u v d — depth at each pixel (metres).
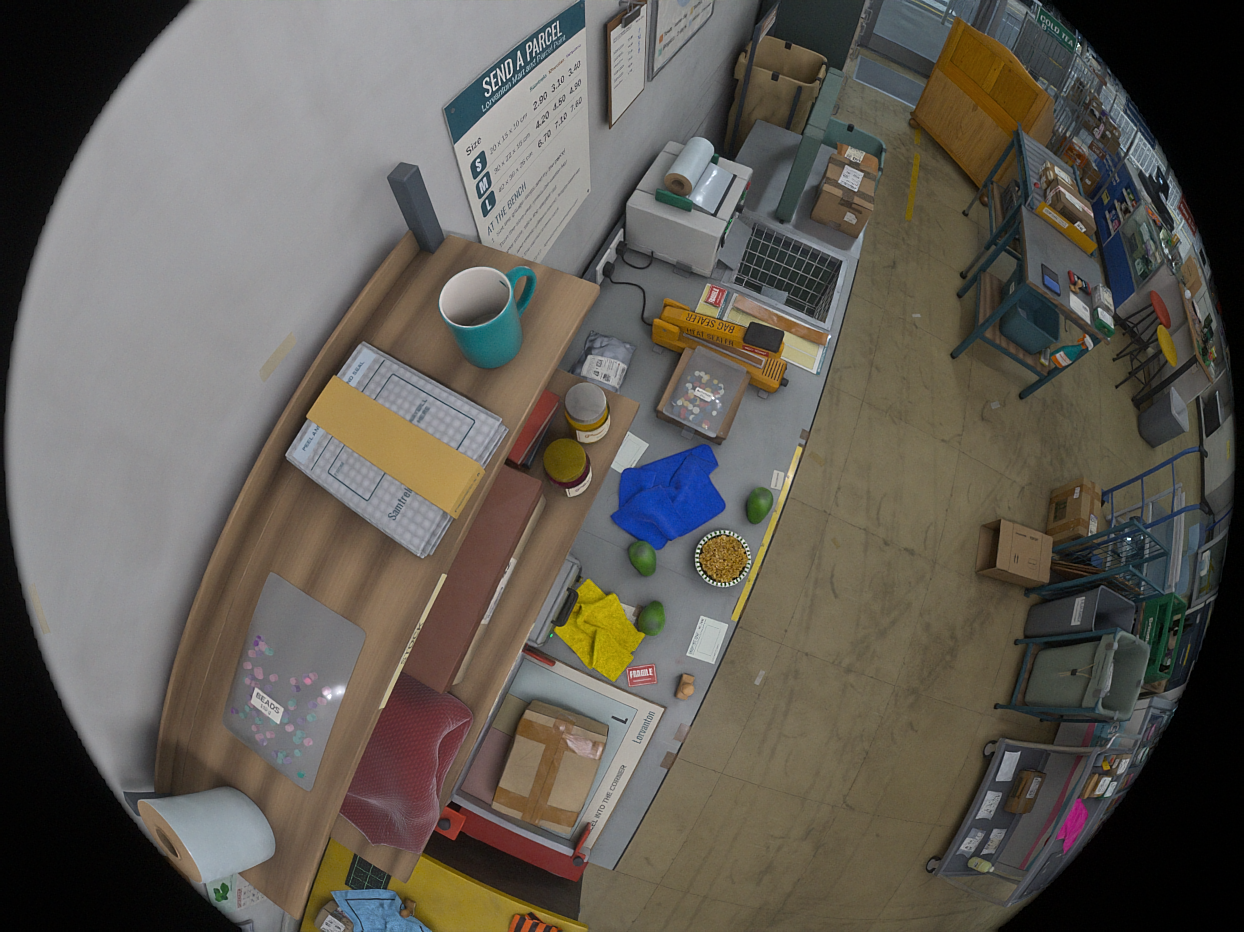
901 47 3.442
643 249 1.603
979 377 2.497
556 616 1.189
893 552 2.190
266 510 0.547
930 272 2.718
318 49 0.366
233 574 0.520
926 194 2.953
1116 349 2.643
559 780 1.005
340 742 0.465
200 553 0.510
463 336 0.534
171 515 0.446
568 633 1.265
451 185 0.733
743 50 1.886
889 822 1.766
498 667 0.777
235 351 0.476
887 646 2.052
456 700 0.736
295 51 0.341
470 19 0.542
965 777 1.812
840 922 1.573
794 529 2.225
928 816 1.757
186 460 0.451
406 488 0.531
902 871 1.657
